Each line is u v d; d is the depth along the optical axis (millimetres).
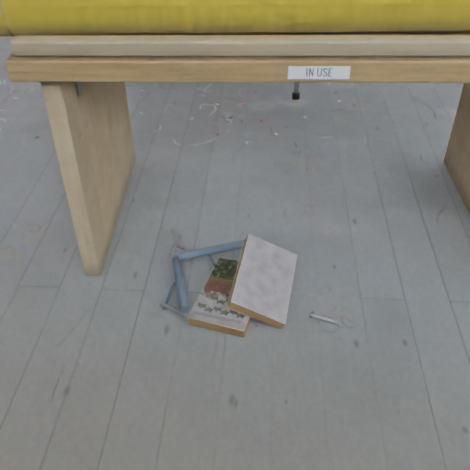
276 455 839
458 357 976
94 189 1091
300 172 1430
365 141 1546
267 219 1282
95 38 836
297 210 1307
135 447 852
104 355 987
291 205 1322
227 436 864
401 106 1705
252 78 842
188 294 1100
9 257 1190
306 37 830
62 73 846
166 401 913
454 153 1382
